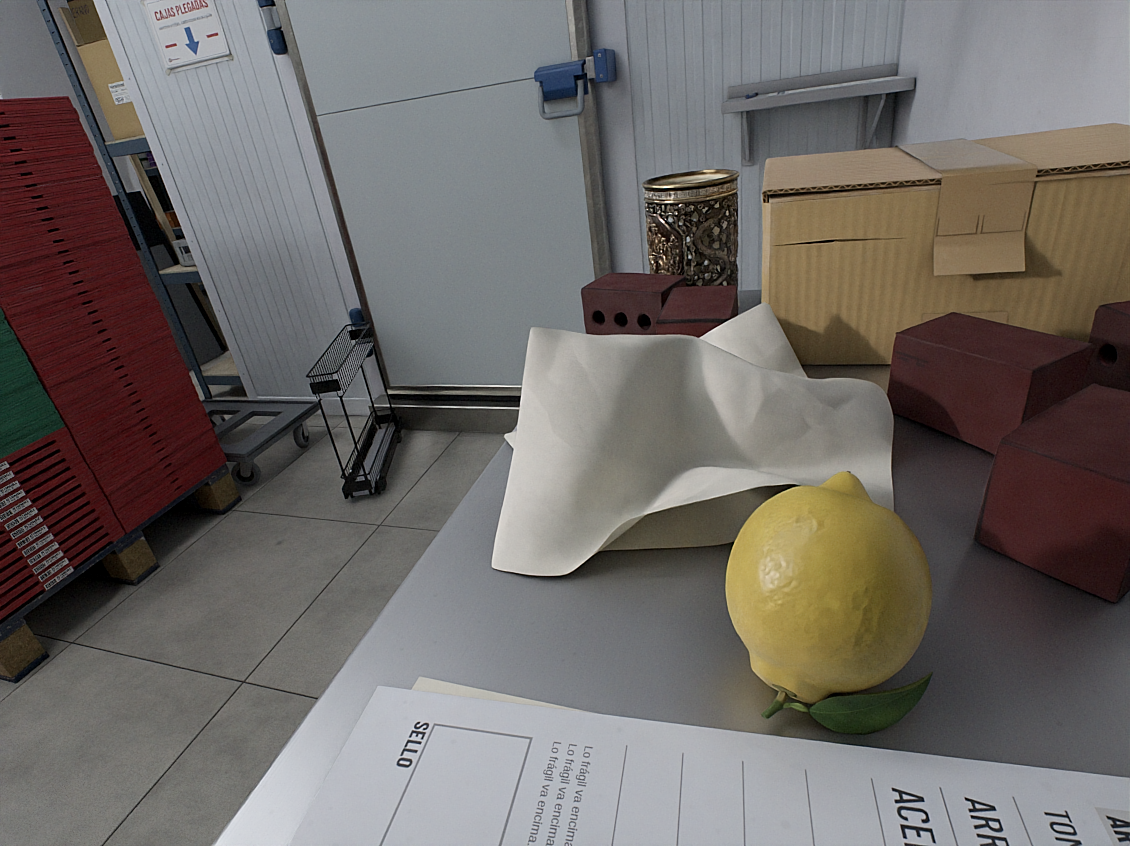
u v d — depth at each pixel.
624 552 0.292
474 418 2.373
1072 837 0.161
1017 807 0.170
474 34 1.759
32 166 1.526
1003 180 0.357
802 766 0.189
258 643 1.538
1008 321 0.391
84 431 1.663
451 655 0.250
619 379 0.316
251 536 1.970
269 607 1.653
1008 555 0.254
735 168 1.783
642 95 1.768
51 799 1.223
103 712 1.406
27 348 1.529
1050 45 0.691
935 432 0.345
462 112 1.874
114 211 1.725
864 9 1.523
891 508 0.289
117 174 2.647
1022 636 0.221
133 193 3.481
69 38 3.226
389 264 2.206
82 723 1.386
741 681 0.221
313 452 2.442
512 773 0.200
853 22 1.544
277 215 2.346
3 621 1.498
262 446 2.213
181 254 2.831
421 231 2.106
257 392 2.835
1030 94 0.744
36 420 1.554
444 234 2.084
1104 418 0.245
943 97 1.132
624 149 1.846
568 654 0.243
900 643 0.182
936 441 0.337
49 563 1.590
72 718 1.402
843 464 0.323
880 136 1.639
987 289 0.386
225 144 2.270
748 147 1.674
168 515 2.160
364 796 0.200
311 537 1.919
